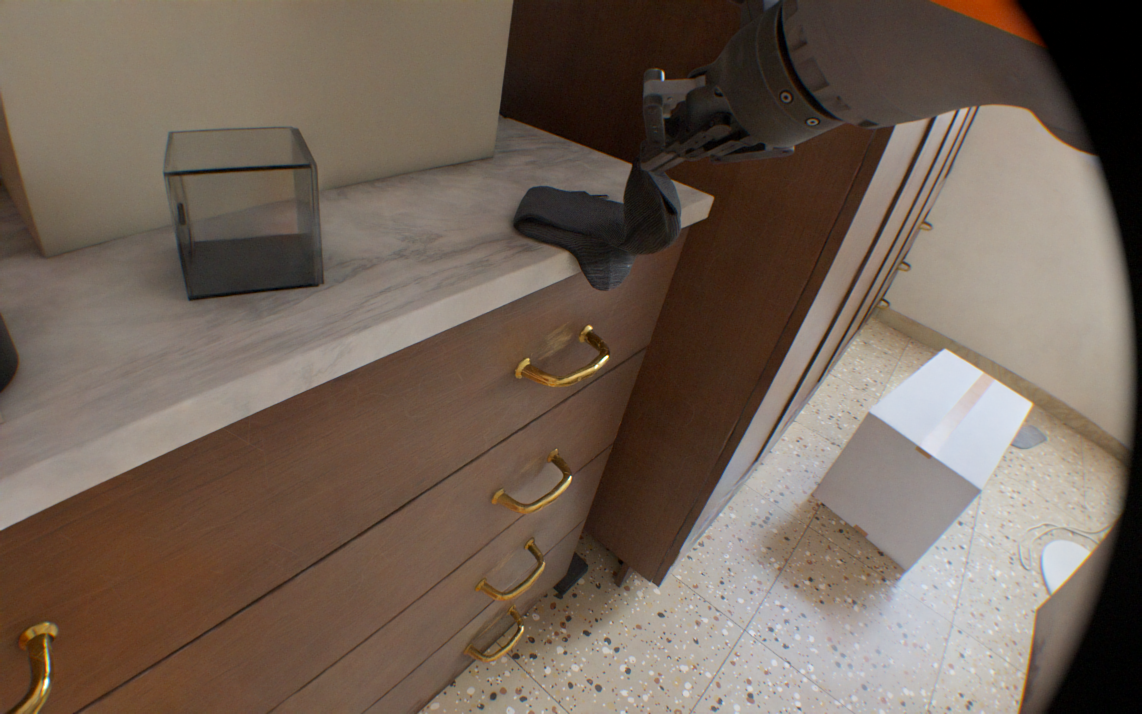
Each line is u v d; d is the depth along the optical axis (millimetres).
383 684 648
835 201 622
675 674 1031
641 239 449
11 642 248
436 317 355
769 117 291
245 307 318
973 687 1040
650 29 694
